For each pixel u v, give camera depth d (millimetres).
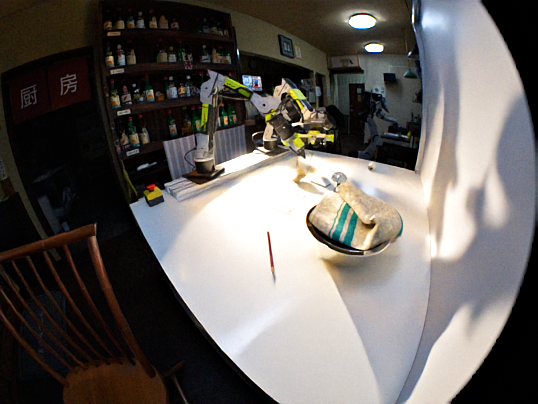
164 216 624
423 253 246
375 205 311
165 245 474
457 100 153
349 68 3449
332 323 209
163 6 1157
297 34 2637
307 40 2901
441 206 247
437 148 338
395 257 279
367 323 182
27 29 554
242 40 2024
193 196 751
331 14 1650
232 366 474
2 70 547
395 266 258
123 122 1466
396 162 2667
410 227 338
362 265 299
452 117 198
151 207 701
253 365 176
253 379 155
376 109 1863
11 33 447
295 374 148
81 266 1310
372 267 283
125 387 261
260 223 519
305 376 141
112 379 275
